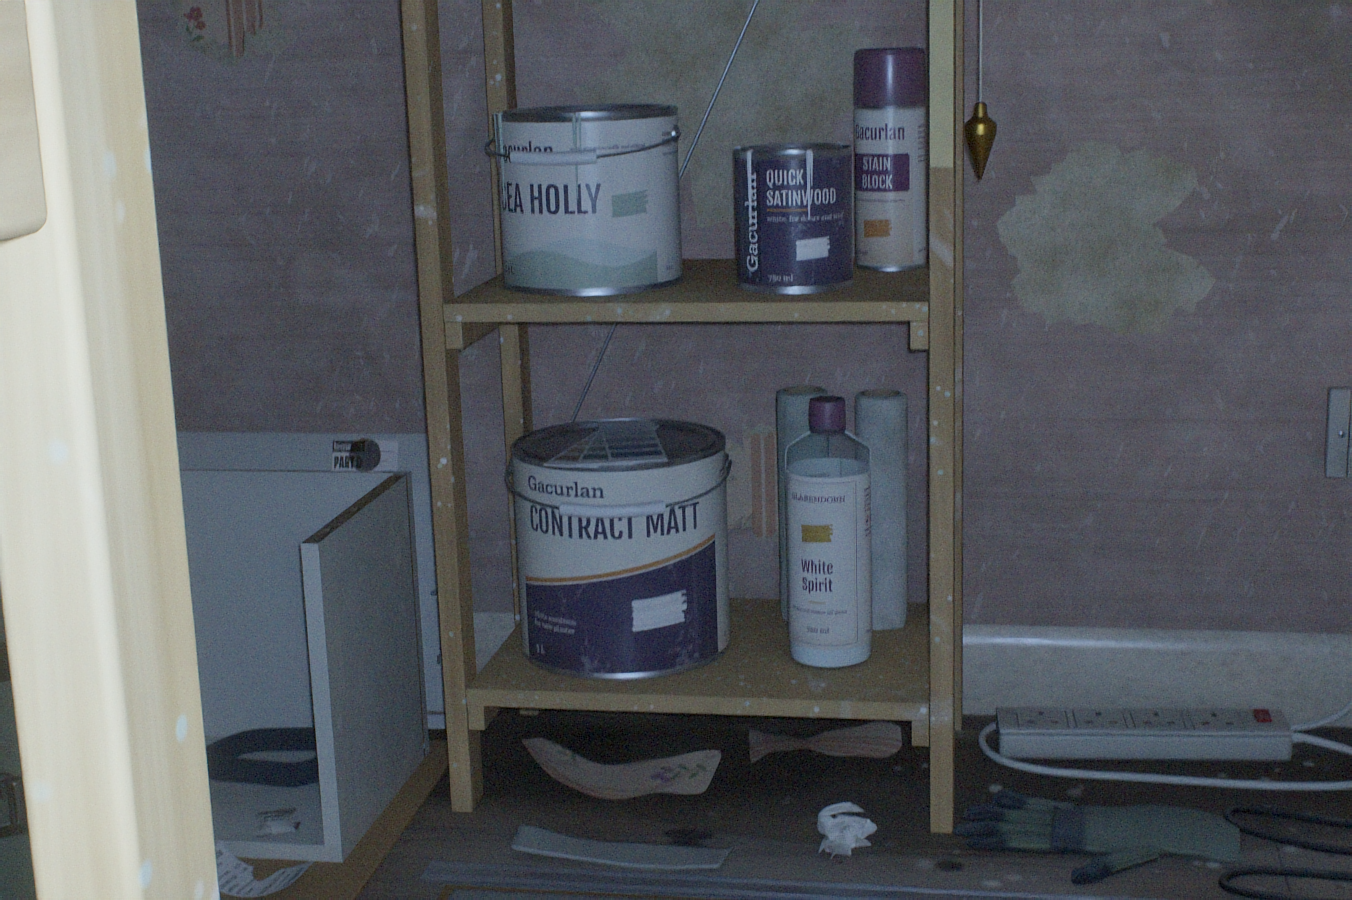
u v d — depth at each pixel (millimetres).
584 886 1574
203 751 352
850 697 1655
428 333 1634
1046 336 1836
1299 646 1863
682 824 1695
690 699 1670
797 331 1877
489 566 1990
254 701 1871
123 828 324
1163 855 1604
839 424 1694
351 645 1647
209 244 1961
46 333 305
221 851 1622
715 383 1903
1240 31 1742
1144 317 1816
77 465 309
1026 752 1809
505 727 1937
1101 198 1798
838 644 1715
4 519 314
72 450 309
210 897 356
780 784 1774
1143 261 1804
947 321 1556
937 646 1621
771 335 1882
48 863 328
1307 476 1824
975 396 1861
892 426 1779
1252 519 1843
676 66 1837
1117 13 1757
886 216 1729
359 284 1943
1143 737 1794
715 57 1829
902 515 1806
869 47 1802
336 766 1614
